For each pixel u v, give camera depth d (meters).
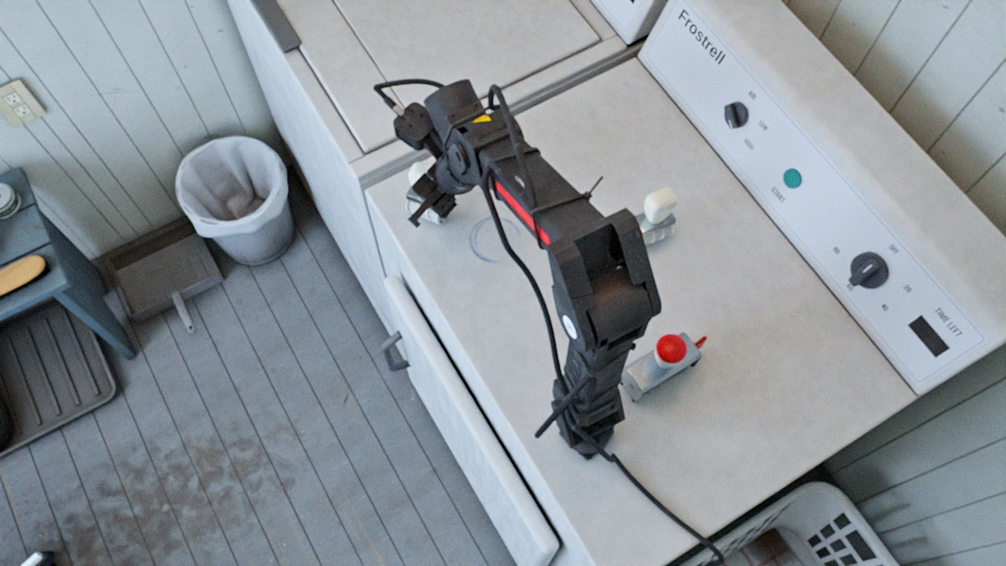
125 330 2.153
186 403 2.073
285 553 1.926
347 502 1.975
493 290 1.205
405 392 2.089
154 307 2.141
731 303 1.199
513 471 1.214
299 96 1.428
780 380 1.151
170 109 1.944
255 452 2.023
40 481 1.990
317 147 1.556
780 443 1.114
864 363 1.162
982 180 1.178
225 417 2.059
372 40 1.384
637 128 1.324
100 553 1.923
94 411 2.063
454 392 1.261
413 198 1.192
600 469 1.099
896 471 1.742
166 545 1.931
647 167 1.294
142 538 1.937
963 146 1.180
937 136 1.214
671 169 1.293
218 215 2.193
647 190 1.277
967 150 1.177
